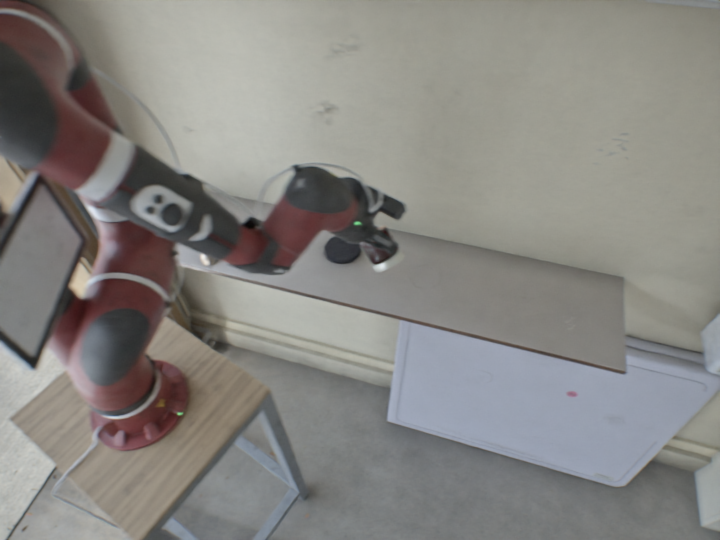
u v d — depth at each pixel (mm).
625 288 1264
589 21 817
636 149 965
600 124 948
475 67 935
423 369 1662
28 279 675
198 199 663
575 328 1142
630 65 851
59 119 529
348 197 802
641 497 1788
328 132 1162
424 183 1194
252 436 1954
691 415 1425
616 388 1443
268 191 1389
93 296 788
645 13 785
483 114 1006
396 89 1021
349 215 827
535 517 1752
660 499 1783
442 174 1156
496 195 1157
